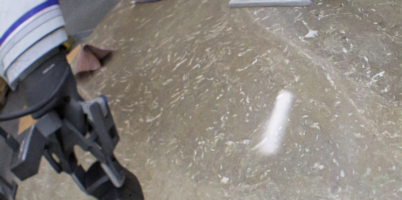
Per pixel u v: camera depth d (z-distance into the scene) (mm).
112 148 257
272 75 572
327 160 453
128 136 543
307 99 526
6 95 2715
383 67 542
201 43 673
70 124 230
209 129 520
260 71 583
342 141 468
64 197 474
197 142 508
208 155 489
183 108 561
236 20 702
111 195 278
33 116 193
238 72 592
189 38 696
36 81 183
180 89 594
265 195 434
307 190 429
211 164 478
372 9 647
